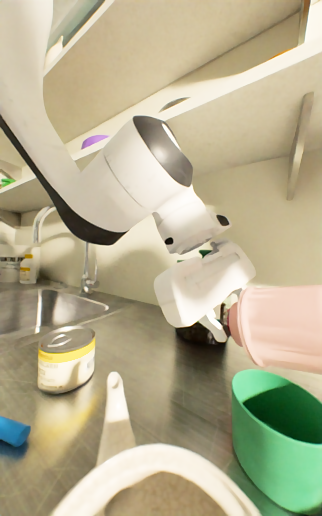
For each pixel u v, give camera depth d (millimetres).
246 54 465
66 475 140
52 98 668
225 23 430
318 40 209
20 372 252
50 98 669
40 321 777
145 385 239
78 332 272
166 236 262
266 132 344
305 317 165
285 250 419
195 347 346
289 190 387
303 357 166
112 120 746
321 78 238
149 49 493
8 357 285
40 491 130
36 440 164
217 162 461
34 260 972
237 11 408
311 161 394
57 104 695
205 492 97
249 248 461
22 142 192
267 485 131
